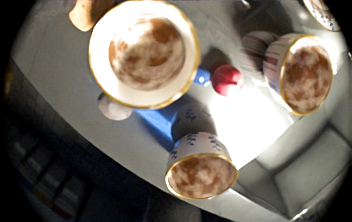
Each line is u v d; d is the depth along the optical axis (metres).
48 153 1.303
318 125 0.505
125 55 0.155
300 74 0.160
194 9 0.148
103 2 0.137
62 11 0.140
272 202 0.393
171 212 1.016
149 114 0.204
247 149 0.226
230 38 0.161
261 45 0.161
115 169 1.445
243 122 0.206
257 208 0.315
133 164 0.244
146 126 0.211
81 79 0.184
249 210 0.317
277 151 0.559
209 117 0.204
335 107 0.371
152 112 0.202
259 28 0.152
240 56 0.169
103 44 0.115
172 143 0.222
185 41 0.120
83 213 1.171
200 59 0.173
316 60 0.129
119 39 0.135
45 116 1.208
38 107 1.167
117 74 0.136
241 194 0.284
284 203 0.483
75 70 0.178
